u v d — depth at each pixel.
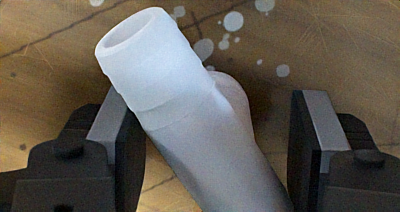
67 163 0.114
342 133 0.132
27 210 0.088
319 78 0.164
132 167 0.139
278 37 0.160
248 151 0.138
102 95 0.165
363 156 0.116
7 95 0.165
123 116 0.137
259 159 0.140
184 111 0.130
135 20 0.136
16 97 0.165
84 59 0.161
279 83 0.164
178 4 0.156
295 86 0.165
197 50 0.161
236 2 0.156
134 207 0.146
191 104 0.130
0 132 0.169
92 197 0.091
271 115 0.168
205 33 0.159
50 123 0.168
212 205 0.140
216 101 0.134
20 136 0.169
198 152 0.133
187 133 0.132
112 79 0.131
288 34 0.159
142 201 0.178
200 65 0.133
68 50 0.160
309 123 0.137
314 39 0.160
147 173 0.174
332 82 0.165
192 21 0.158
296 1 0.156
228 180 0.136
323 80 0.164
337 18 0.158
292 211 0.146
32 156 0.116
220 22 0.158
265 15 0.157
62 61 0.161
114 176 0.126
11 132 0.169
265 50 0.161
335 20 0.158
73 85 0.164
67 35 0.159
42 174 0.109
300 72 0.163
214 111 0.133
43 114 0.167
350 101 0.167
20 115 0.167
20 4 0.156
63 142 0.118
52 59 0.161
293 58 0.162
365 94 0.166
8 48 0.160
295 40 0.160
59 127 0.168
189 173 0.136
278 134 0.170
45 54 0.161
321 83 0.165
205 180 0.136
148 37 0.125
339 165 0.116
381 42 0.160
